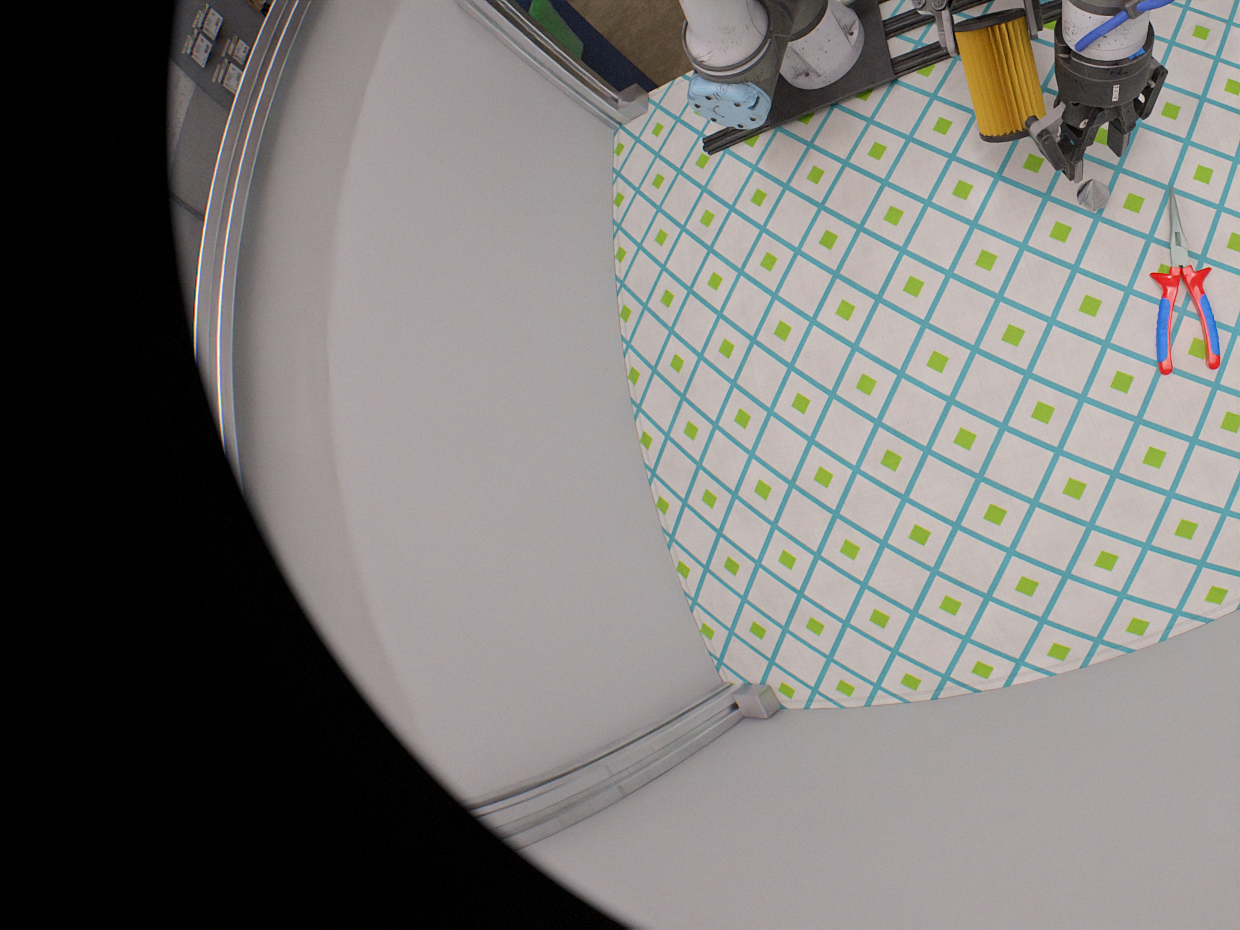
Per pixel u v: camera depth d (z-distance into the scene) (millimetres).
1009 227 615
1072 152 489
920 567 451
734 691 330
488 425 271
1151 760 217
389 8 250
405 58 276
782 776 206
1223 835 121
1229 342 552
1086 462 503
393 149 247
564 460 352
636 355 540
